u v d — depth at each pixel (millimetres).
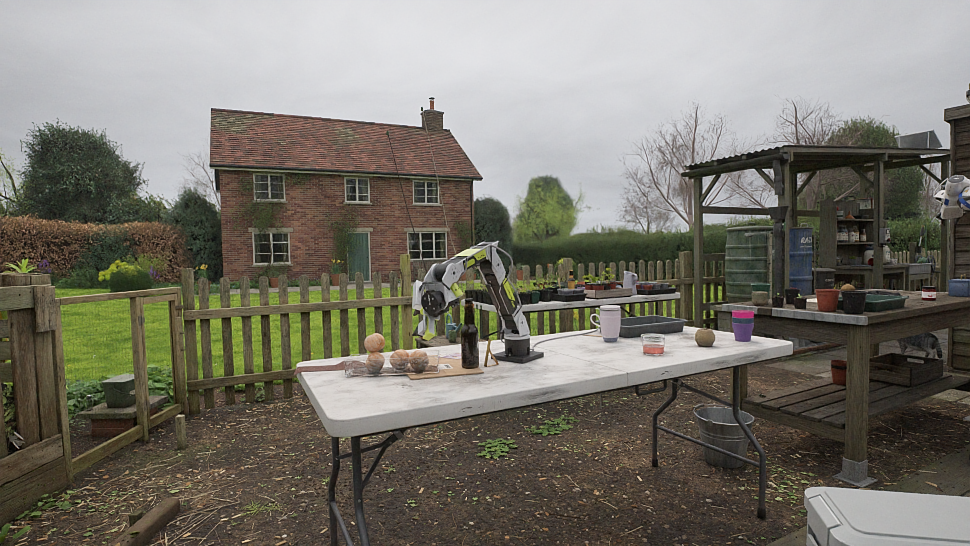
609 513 2124
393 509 2202
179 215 17605
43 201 21492
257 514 2167
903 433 2877
